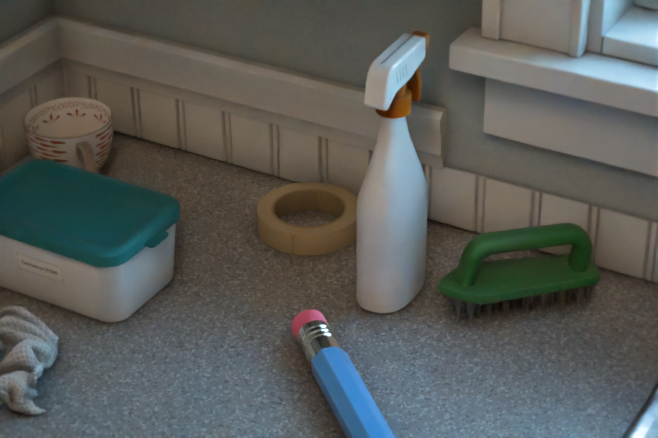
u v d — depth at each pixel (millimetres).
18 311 1563
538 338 1571
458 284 1587
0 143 1873
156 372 1530
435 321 1598
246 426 1459
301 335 1536
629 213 1631
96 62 1892
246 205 1793
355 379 1461
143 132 1918
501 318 1601
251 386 1510
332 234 1697
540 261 1621
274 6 1737
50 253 1584
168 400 1493
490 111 1639
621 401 1485
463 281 1581
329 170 1799
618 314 1605
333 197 1763
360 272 1594
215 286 1655
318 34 1725
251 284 1658
